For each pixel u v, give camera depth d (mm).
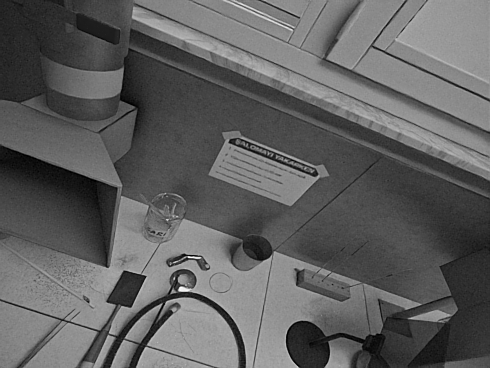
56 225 431
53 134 333
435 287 749
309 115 482
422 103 488
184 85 471
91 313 511
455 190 513
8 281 502
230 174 597
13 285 500
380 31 414
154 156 607
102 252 432
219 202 674
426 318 792
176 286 599
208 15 455
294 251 760
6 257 530
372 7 395
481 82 432
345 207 601
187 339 535
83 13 273
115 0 305
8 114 337
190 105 497
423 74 443
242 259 655
